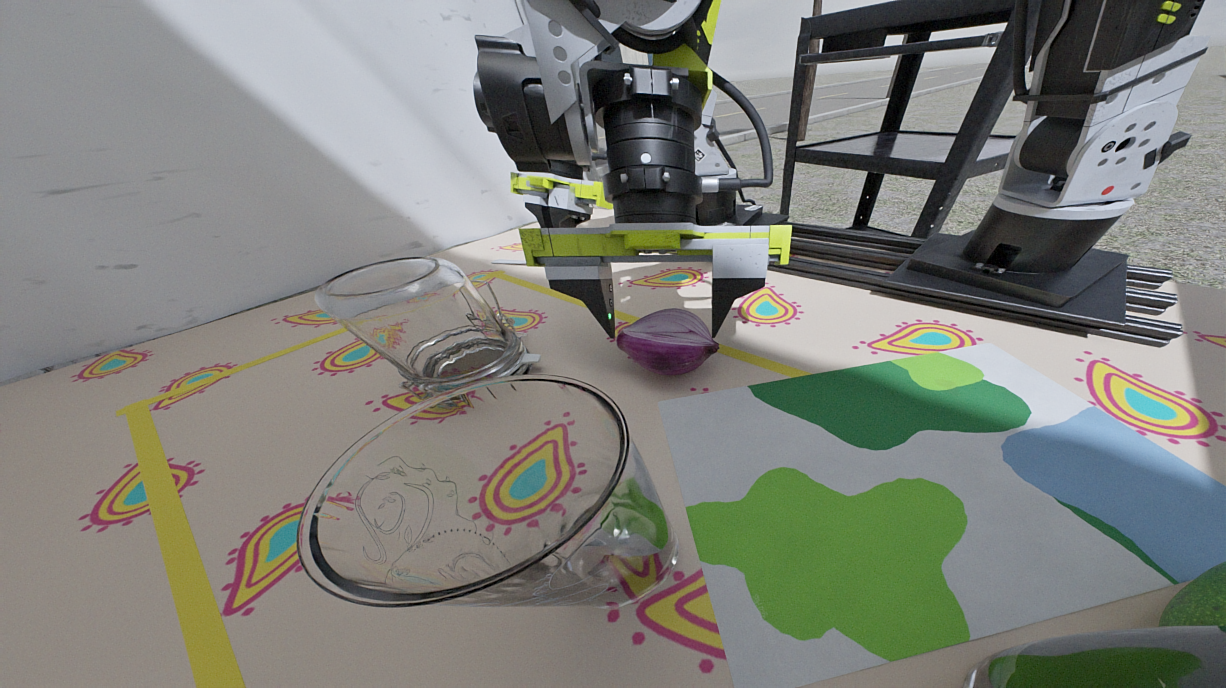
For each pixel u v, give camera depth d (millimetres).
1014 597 167
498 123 195
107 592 196
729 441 248
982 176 3081
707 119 413
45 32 303
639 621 169
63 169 337
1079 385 269
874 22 915
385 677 159
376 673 160
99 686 163
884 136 1415
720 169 455
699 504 213
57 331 377
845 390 280
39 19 299
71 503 244
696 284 441
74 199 348
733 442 247
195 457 270
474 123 552
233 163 406
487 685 155
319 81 422
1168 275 351
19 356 372
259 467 258
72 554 215
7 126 310
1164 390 260
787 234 245
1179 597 142
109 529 226
